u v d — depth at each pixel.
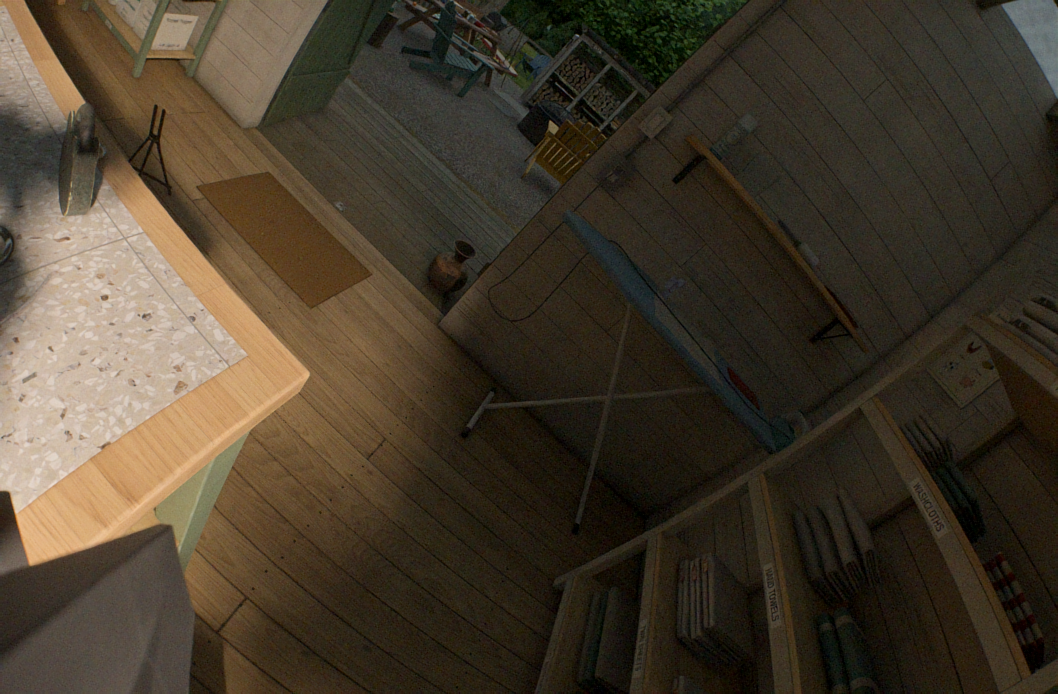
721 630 1.047
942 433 0.873
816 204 1.572
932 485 0.728
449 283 2.315
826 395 1.850
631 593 1.889
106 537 0.214
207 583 0.879
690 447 2.125
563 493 2.039
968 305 1.430
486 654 1.264
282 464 1.232
